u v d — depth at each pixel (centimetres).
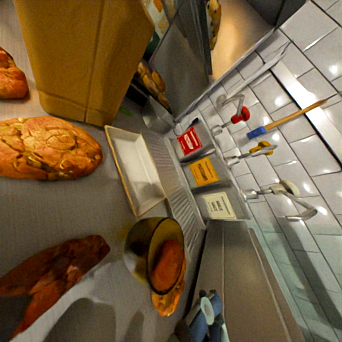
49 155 9.4
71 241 8.6
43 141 9.3
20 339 6.0
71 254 7.9
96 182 13.8
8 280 5.5
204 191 33.4
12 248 7.1
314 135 27.2
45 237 8.5
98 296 9.5
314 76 25.8
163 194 21.4
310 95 26.7
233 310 13.7
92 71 10.2
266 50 31.1
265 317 12.0
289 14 23.9
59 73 9.3
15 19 13.5
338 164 25.1
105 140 17.8
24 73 10.9
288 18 24.7
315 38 24.8
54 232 9.0
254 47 29.2
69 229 9.8
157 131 36.5
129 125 25.5
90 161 12.4
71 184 11.5
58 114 12.7
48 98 10.7
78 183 12.0
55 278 6.9
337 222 26.3
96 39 8.3
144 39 9.4
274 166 33.8
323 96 25.3
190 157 35.9
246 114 25.1
